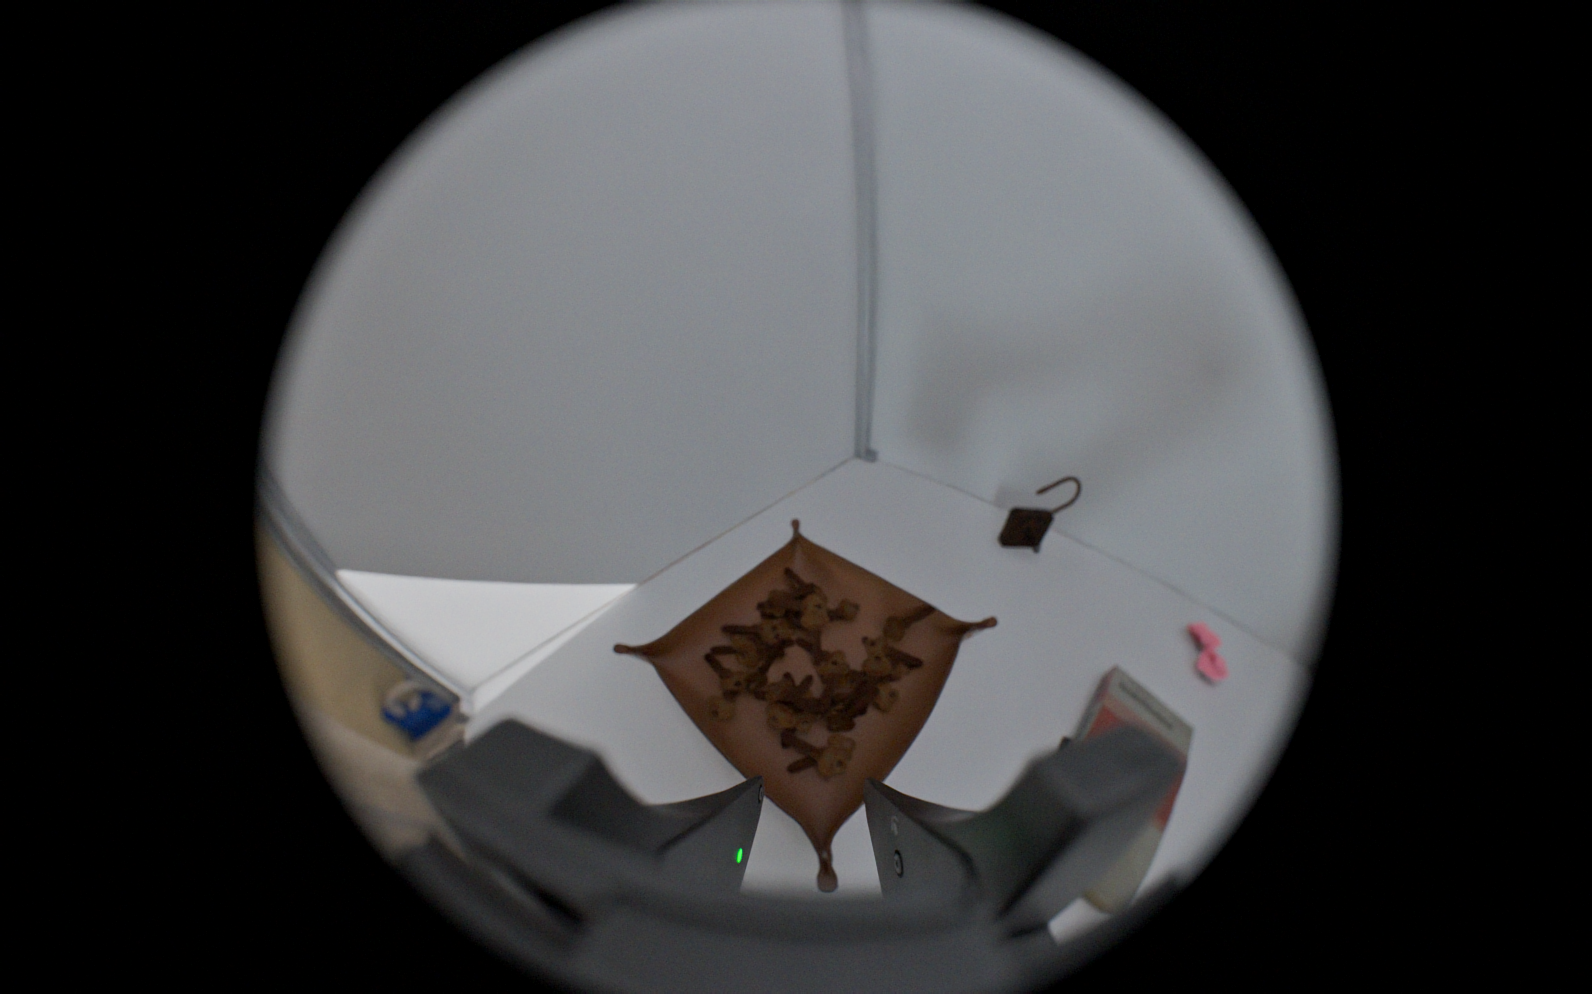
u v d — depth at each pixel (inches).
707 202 7.54
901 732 6.89
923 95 6.12
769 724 7.49
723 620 10.53
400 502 4.59
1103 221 5.57
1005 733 6.69
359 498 3.49
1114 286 6.80
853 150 9.68
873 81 6.59
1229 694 4.06
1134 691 5.69
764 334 12.19
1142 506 9.66
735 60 4.06
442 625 6.25
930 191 9.64
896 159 9.40
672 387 10.36
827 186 10.15
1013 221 8.21
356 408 2.88
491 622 7.79
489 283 4.54
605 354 8.07
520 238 4.49
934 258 11.77
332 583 2.70
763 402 13.87
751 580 11.39
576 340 7.19
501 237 4.09
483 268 4.20
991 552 13.12
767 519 16.26
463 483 6.09
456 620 6.67
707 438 12.48
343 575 3.21
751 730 7.62
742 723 7.79
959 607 10.84
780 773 6.48
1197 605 7.82
